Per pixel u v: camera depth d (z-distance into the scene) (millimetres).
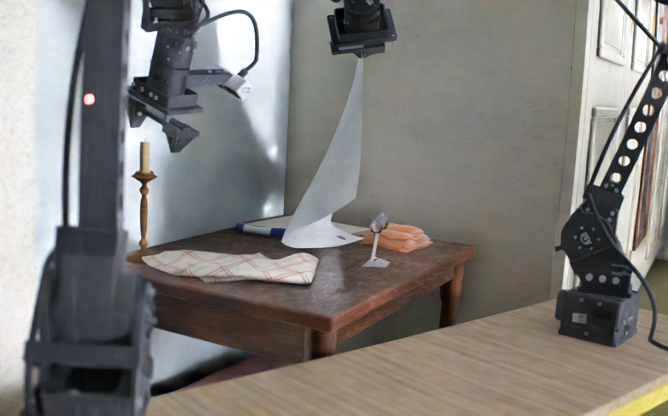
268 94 1619
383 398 865
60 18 1105
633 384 931
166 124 1101
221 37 1452
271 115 1640
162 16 1088
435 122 1536
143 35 1266
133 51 1251
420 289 1312
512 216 1484
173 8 1103
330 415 813
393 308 1216
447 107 1520
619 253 1060
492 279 1518
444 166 1538
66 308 604
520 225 1478
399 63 1556
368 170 1619
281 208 1725
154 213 1352
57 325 605
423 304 1596
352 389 887
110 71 605
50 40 1095
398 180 1589
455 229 1543
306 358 1022
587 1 1364
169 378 1447
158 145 1338
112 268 610
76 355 591
